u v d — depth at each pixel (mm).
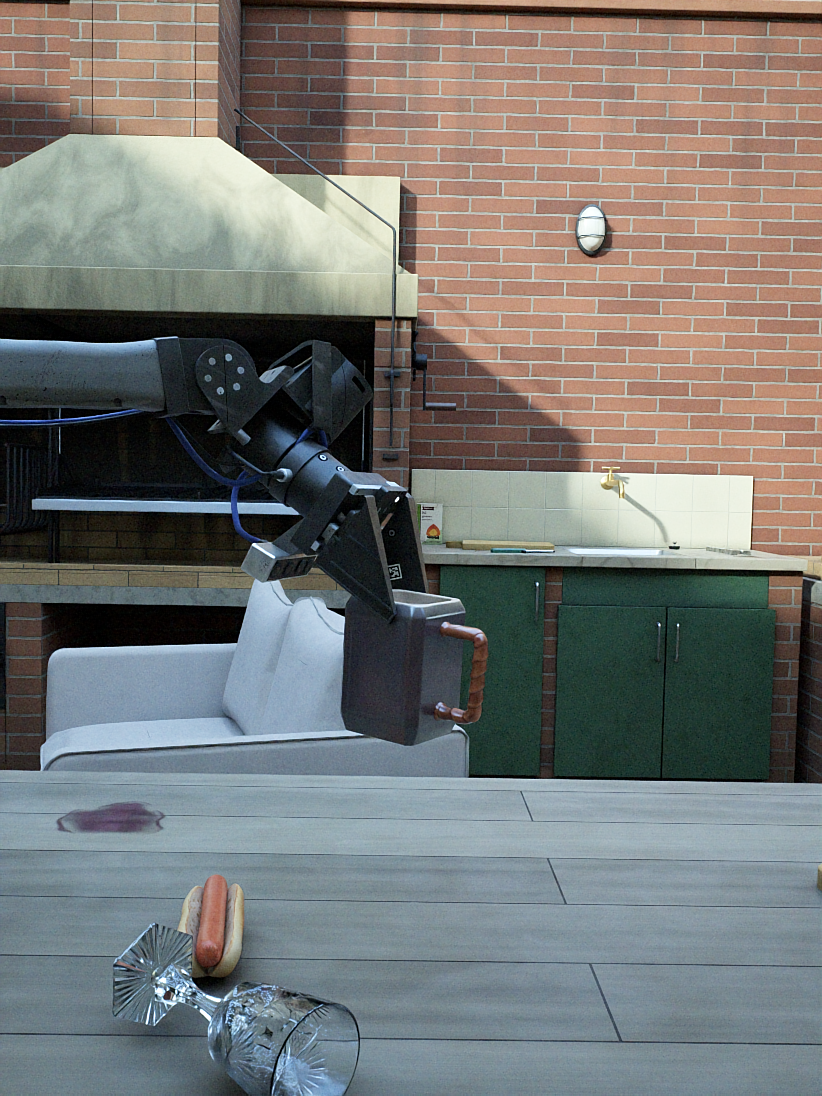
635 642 3729
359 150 4205
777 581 3744
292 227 3527
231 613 4230
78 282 3416
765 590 3750
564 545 4297
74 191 3580
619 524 4294
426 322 4250
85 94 3691
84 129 3699
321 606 2560
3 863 990
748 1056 677
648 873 997
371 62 4185
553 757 3773
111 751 1872
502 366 4264
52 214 3532
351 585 847
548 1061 666
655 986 770
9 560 3991
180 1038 685
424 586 919
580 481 4282
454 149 4209
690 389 4278
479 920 881
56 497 3577
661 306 4256
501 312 4251
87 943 822
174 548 4172
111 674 2975
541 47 4189
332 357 901
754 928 876
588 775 3756
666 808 1202
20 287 3415
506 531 4291
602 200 4228
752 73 4204
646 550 4148
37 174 3611
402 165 4211
